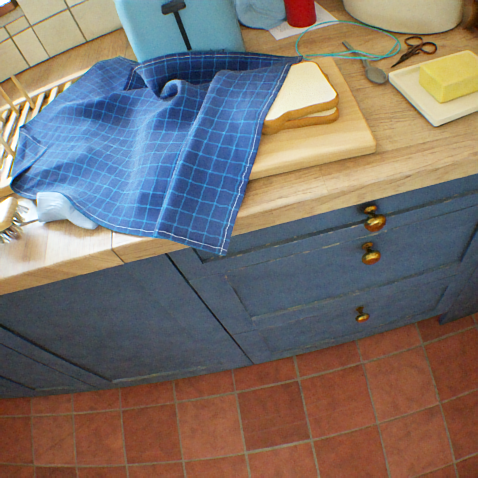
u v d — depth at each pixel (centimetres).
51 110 66.9
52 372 100.1
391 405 110.3
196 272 64.3
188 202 48.1
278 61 59.8
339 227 60.7
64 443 124.7
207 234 47.6
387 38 60.1
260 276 68.8
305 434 111.9
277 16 69.4
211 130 50.2
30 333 78.4
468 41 56.3
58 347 86.6
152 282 65.0
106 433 124.4
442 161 44.8
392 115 50.4
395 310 98.9
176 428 121.3
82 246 50.3
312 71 51.5
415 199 58.1
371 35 61.3
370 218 54.6
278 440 112.7
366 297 85.1
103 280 63.9
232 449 114.1
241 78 53.6
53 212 51.2
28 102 68.6
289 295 79.1
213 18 53.4
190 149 48.8
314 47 62.1
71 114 62.3
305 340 105.4
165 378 115.0
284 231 59.9
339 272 74.2
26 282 52.4
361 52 57.4
